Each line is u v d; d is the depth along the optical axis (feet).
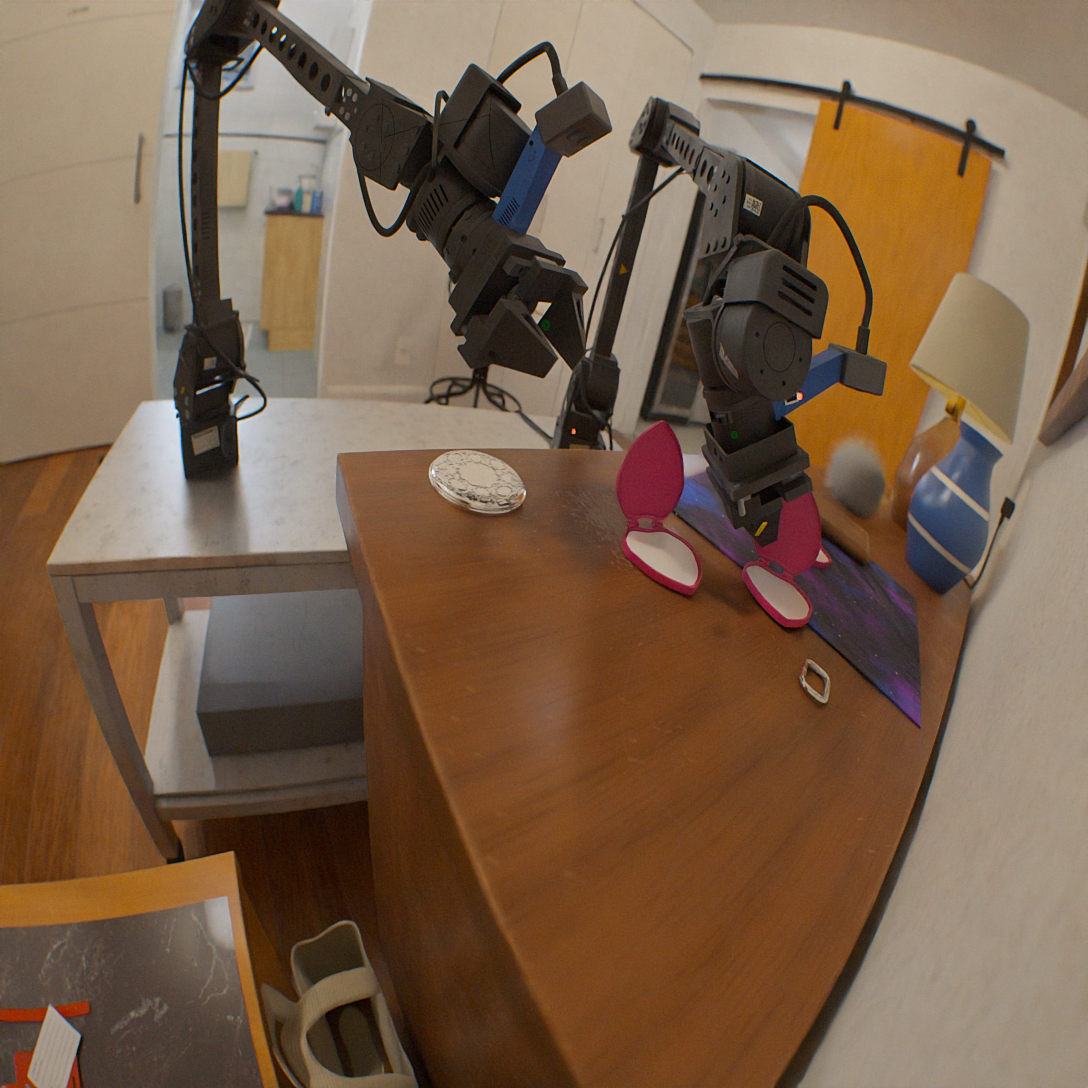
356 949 1.978
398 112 0.957
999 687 0.740
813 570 1.466
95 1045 0.588
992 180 3.927
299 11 7.108
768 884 0.582
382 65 5.084
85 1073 0.504
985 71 3.427
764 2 5.748
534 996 0.416
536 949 0.453
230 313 1.670
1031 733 0.424
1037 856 0.251
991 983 0.209
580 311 1.207
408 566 0.861
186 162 7.289
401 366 7.748
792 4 5.362
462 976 0.853
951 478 1.764
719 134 11.711
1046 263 3.516
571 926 0.483
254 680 2.353
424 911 1.053
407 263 6.934
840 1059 0.377
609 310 2.540
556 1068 0.391
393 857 1.307
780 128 10.978
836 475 2.358
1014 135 3.392
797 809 0.700
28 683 2.185
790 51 6.198
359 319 6.903
